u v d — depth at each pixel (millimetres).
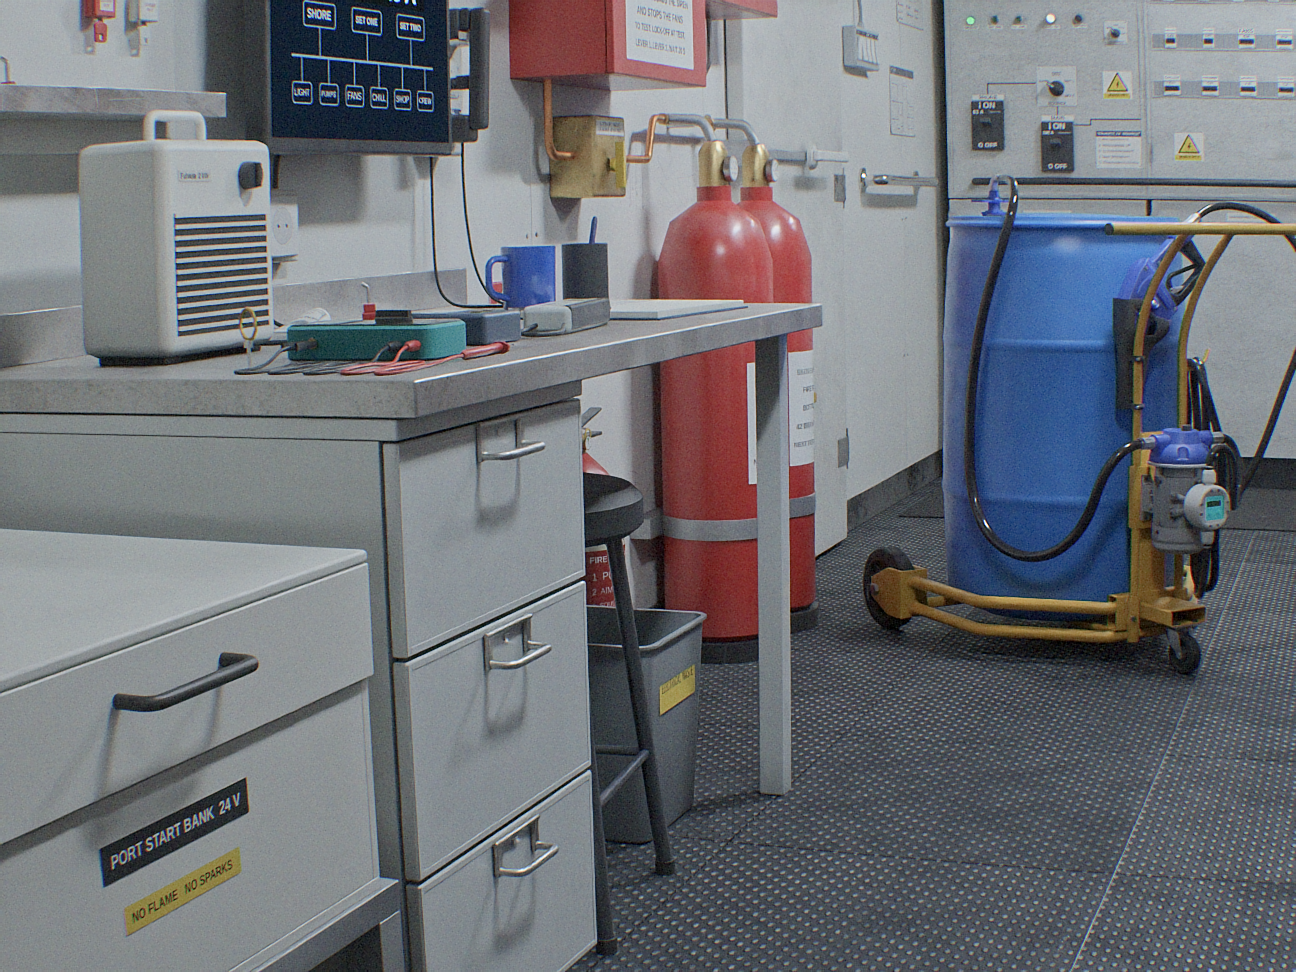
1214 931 2383
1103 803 2947
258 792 1573
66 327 2198
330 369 1898
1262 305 6055
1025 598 3874
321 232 2791
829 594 4631
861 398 5611
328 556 1690
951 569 4079
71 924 1332
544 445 1998
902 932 2445
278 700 1588
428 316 2206
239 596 1530
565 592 2146
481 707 1959
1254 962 2269
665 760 2861
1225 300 6097
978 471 3931
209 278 2077
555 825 2142
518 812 2048
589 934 2243
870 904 2552
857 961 2353
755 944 2421
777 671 3019
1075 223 3758
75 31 2195
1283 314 6034
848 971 2321
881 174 5759
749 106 4426
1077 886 2584
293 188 2712
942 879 2639
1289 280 6010
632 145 3903
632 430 3959
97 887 1363
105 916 1372
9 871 1266
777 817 2941
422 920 1847
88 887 1353
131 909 1403
